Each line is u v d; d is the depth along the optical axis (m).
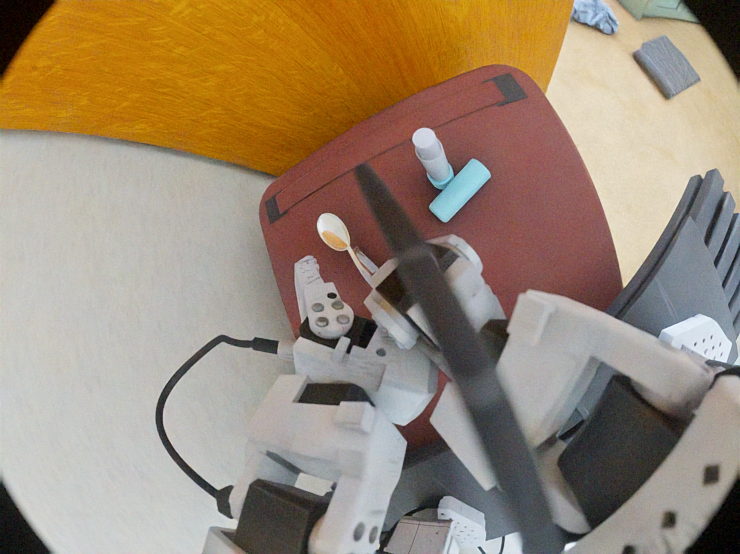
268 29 0.142
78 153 0.119
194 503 0.142
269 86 0.222
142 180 0.208
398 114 0.185
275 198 0.250
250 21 0.124
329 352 0.102
